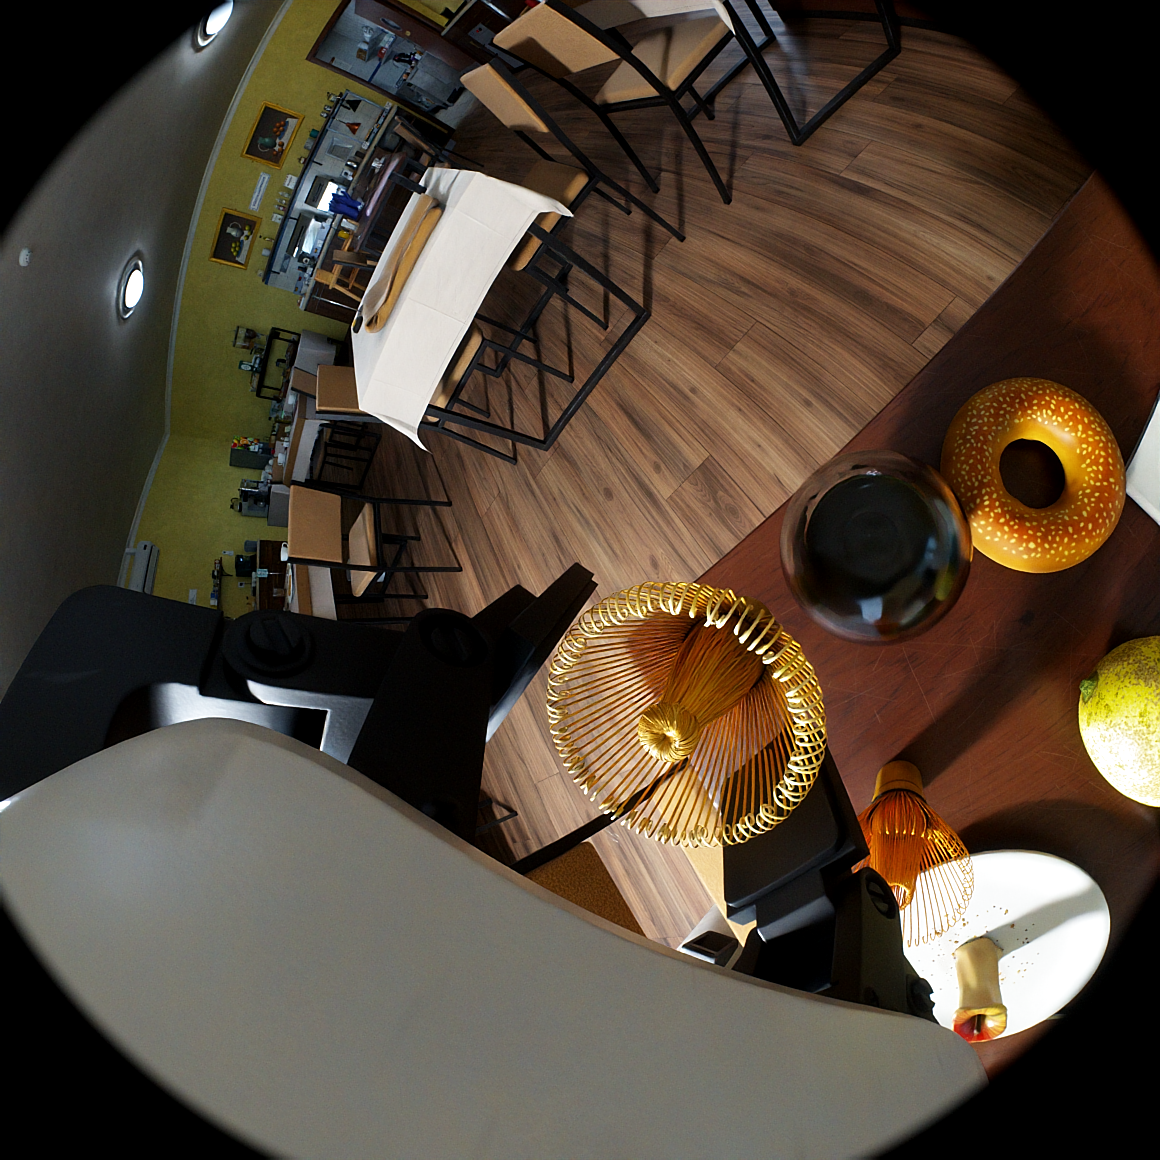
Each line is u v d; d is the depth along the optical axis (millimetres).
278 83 1756
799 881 51
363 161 2716
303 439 2687
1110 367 82
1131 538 85
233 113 1766
